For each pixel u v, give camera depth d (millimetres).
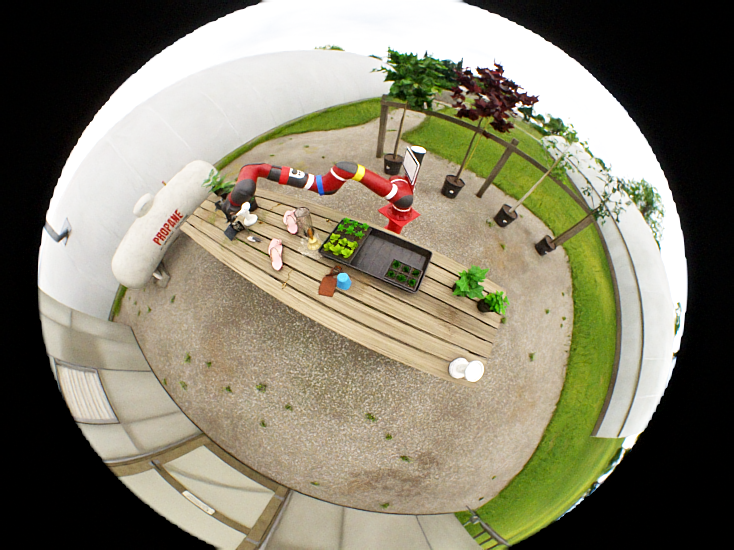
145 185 1313
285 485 851
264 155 2692
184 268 1742
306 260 959
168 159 1469
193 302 1588
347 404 1336
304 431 1202
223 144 2364
